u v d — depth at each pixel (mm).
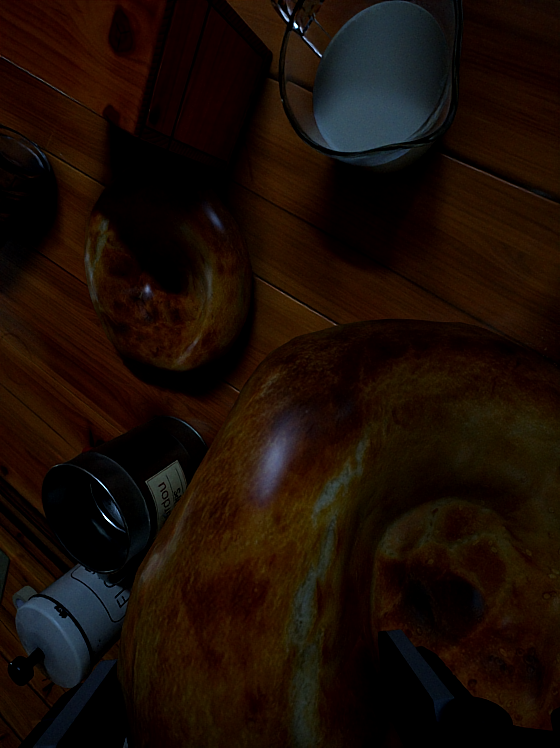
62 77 278
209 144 331
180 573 96
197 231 355
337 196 339
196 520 99
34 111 460
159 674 91
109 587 479
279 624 90
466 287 314
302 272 370
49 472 387
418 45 240
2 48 295
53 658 432
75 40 266
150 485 391
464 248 308
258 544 93
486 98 279
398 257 330
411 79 246
